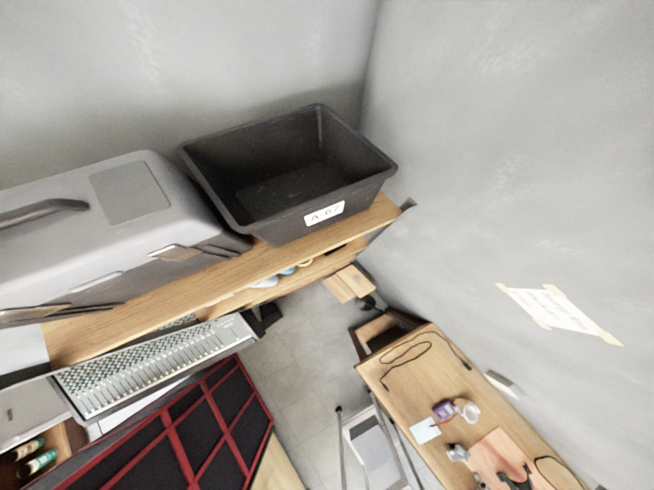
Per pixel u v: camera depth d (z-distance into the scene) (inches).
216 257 12.43
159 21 7.63
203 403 43.41
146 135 11.13
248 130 11.69
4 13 6.14
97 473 25.14
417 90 11.66
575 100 7.23
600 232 9.15
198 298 13.27
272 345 65.10
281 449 53.34
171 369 38.83
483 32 7.97
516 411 34.53
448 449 31.59
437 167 14.13
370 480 53.19
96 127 9.79
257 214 15.62
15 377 10.42
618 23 5.70
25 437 38.25
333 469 53.90
